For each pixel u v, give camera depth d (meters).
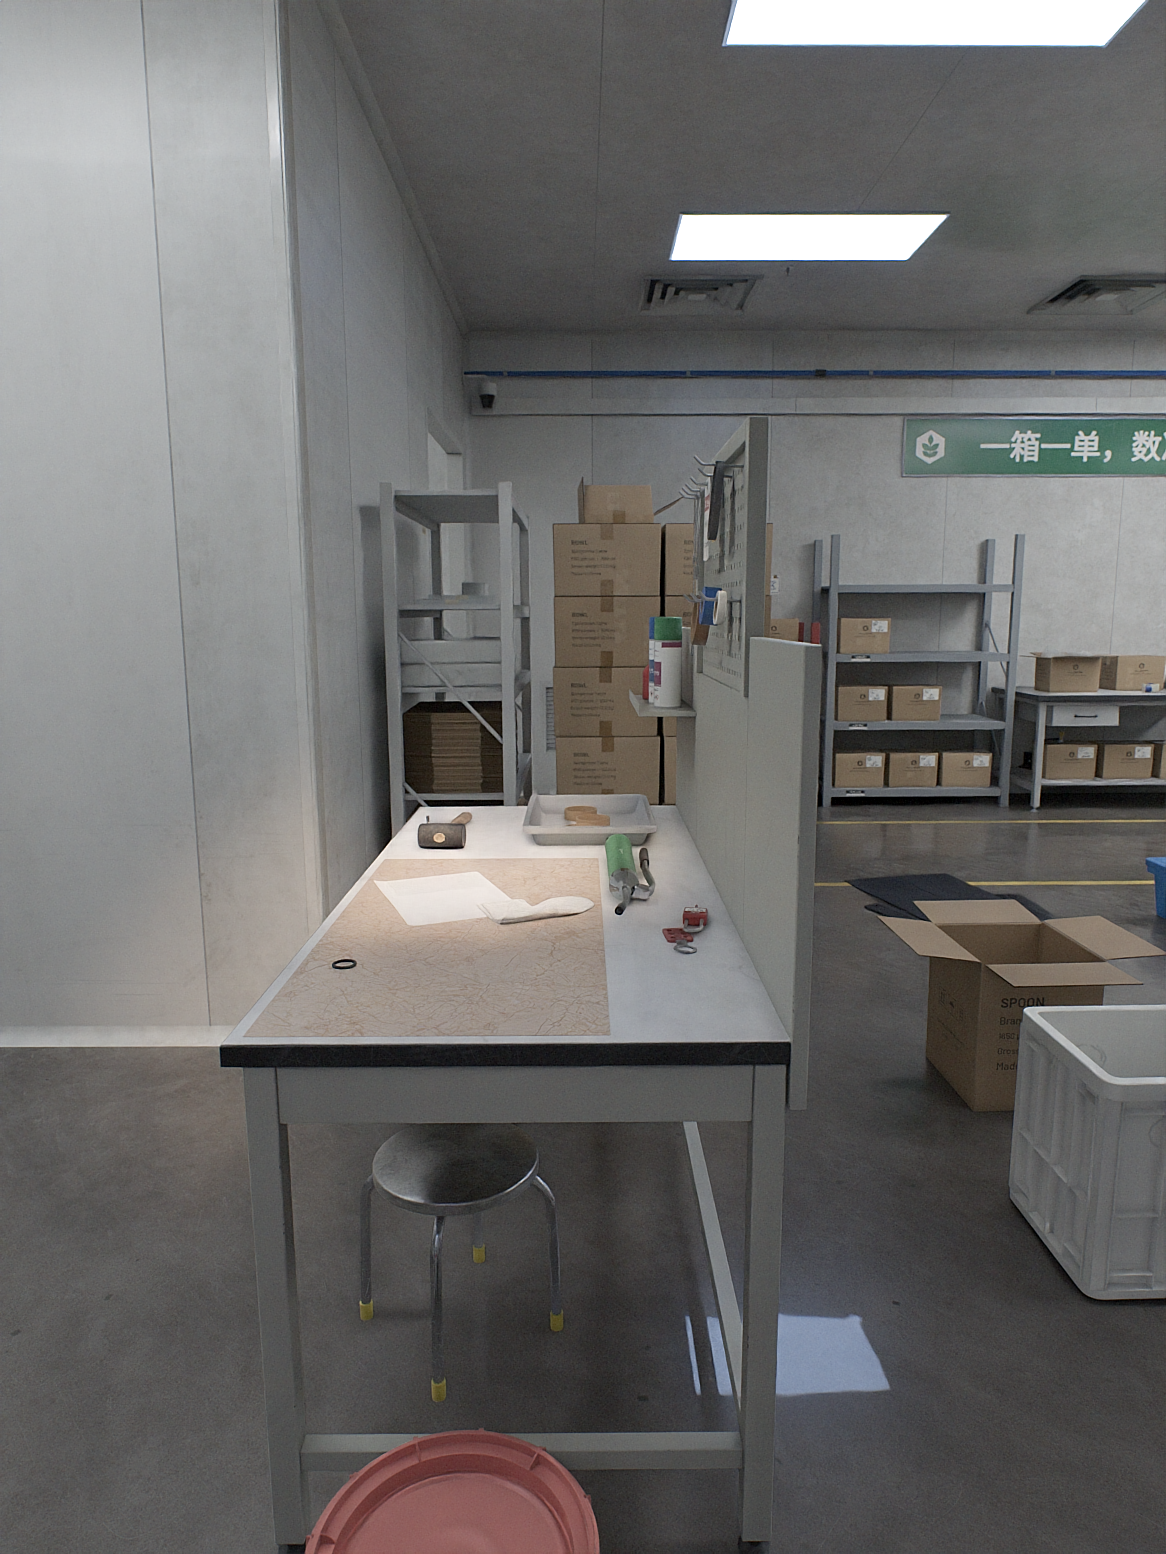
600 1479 1.457
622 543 3.678
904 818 6.126
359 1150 2.359
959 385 6.560
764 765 1.372
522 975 1.425
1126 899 4.384
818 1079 2.709
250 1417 1.571
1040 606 6.798
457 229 4.729
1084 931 2.679
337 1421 1.563
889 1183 2.213
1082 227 4.719
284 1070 1.216
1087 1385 1.628
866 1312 1.804
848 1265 1.935
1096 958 2.516
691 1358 1.694
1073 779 6.404
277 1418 1.289
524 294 5.703
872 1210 2.113
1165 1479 1.448
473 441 6.605
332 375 3.076
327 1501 1.421
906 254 5.040
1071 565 6.754
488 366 6.528
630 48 3.210
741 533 1.596
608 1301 1.837
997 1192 2.175
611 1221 2.079
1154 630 6.828
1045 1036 1.971
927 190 4.304
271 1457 1.299
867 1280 1.891
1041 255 5.093
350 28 3.091
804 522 6.700
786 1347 1.719
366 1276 1.777
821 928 4.003
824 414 6.580
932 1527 1.376
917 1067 2.777
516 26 3.086
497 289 5.612
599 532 3.670
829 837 5.619
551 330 6.435
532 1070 1.217
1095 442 6.617
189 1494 1.432
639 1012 1.293
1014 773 6.662
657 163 4.040
